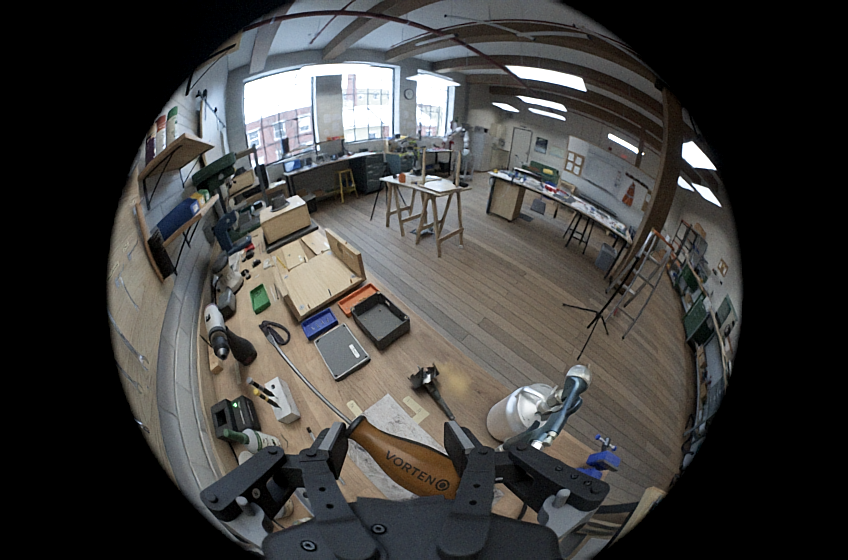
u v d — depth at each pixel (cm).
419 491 7.1
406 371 43.4
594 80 104.7
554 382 121.6
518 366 134.0
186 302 35.1
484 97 479.1
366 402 37.5
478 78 357.7
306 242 79.6
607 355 131.9
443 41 144.4
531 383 123.2
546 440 12.9
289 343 45.8
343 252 62.0
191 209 26.7
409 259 222.5
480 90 446.9
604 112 240.7
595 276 218.8
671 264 265.5
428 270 209.8
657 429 54.5
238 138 166.4
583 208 208.4
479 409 37.0
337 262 66.4
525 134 581.5
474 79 367.7
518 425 23.8
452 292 188.0
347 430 9.0
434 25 106.2
